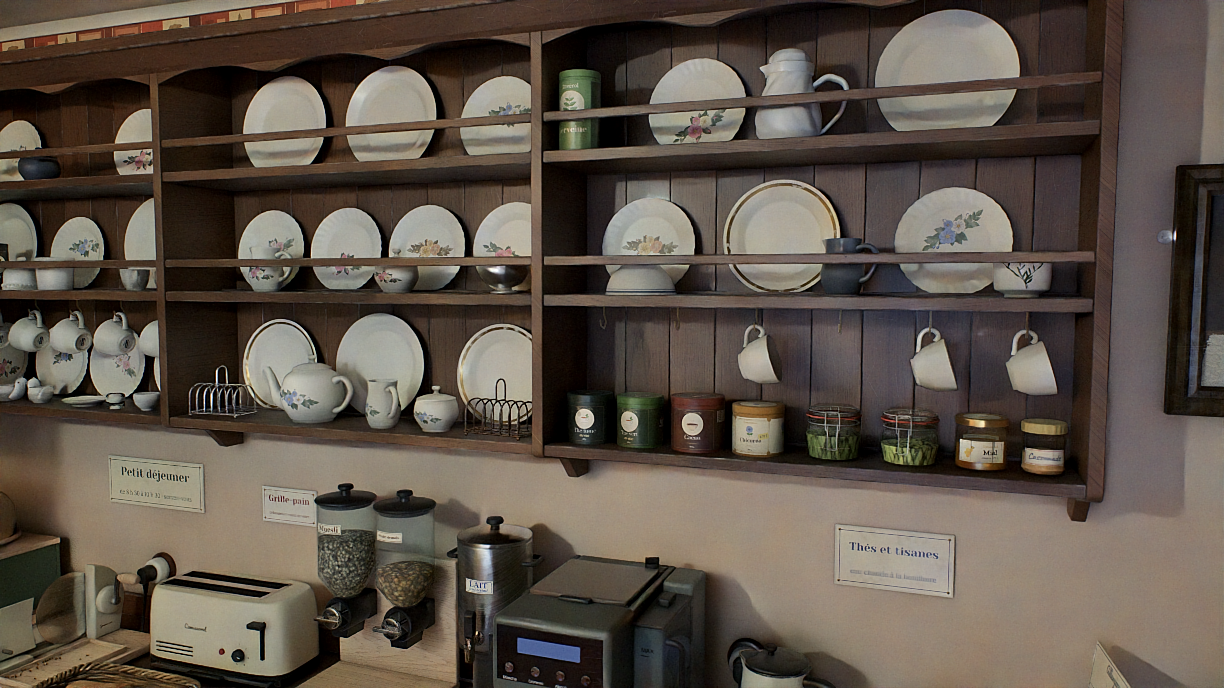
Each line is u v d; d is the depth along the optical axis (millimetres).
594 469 1934
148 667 2110
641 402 1676
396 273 1870
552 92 1711
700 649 1741
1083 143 1433
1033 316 1591
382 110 2041
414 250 2030
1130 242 1541
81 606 2202
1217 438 1514
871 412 1703
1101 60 1358
